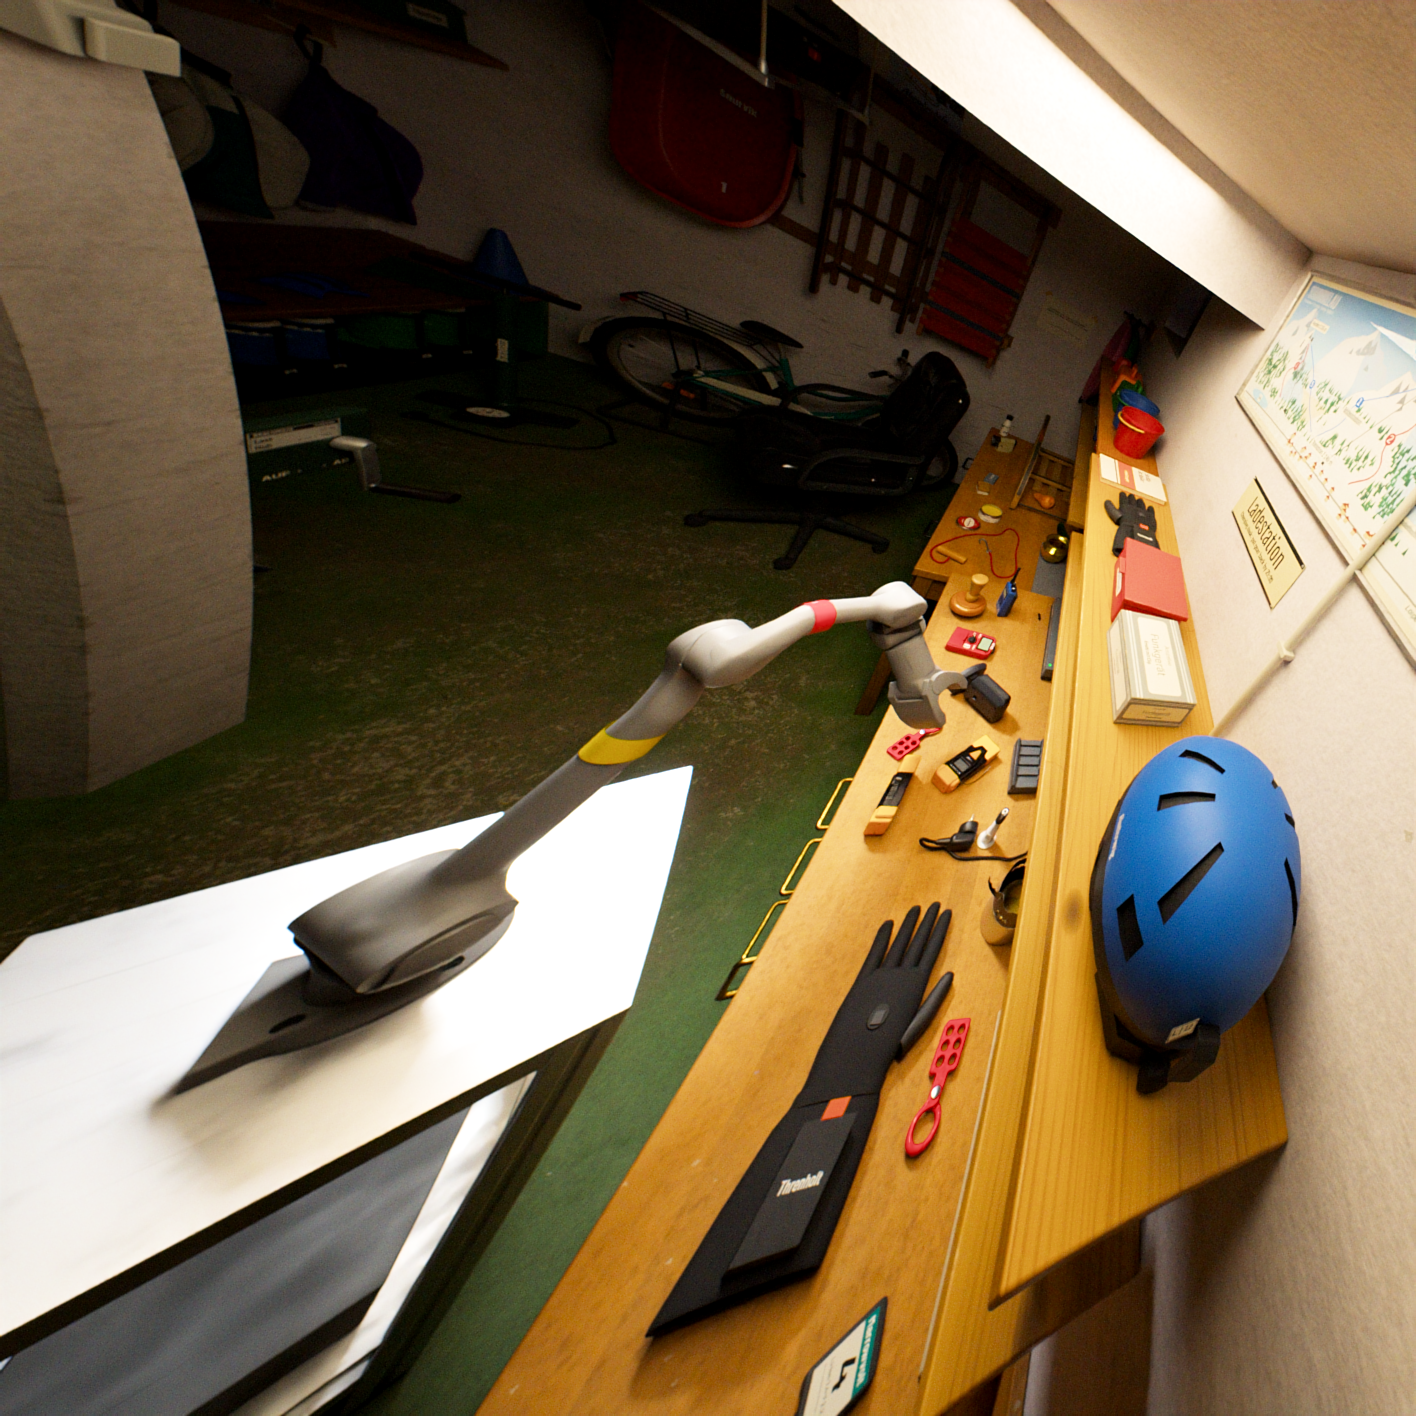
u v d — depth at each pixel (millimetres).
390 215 2221
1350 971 497
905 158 2405
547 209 2339
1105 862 489
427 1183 998
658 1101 1236
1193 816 469
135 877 1259
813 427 2303
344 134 2075
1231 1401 486
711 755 1646
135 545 1136
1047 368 3102
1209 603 1030
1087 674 774
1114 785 653
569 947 759
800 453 2117
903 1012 812
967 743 1185
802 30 1542
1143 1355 569
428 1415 1043
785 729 1779
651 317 2363
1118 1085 453
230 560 1232
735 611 1999
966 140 2453
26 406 996
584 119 2232
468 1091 685
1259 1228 502
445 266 1985
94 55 870
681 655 676
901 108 2339
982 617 1498
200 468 1134
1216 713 856
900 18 895
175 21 1915
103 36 864
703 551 2126
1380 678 589
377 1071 678
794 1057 770
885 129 2377
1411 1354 393
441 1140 1019
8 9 848
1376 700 582
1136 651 787
